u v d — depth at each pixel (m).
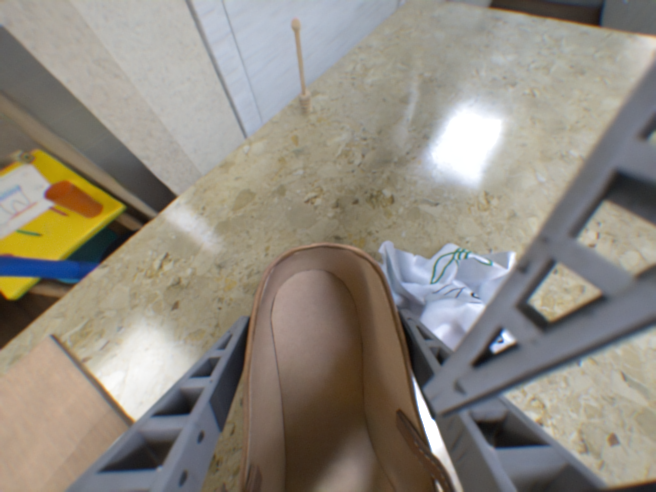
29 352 0.202
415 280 0.211
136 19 0.250
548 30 0.450
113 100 0.264
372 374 0.118
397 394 0.098
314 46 0.514
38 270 0.494
